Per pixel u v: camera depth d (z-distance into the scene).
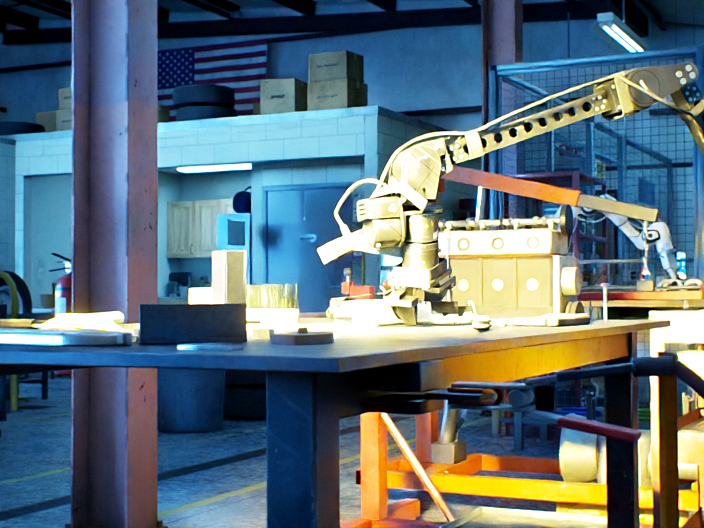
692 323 3.207
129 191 4.516
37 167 13.234
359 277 12.241
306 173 12.543
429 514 4.962
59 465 6.461
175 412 7.935
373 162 11.418
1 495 5.503
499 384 1.073
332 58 12.060
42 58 17.532
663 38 13.548
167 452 6.965
